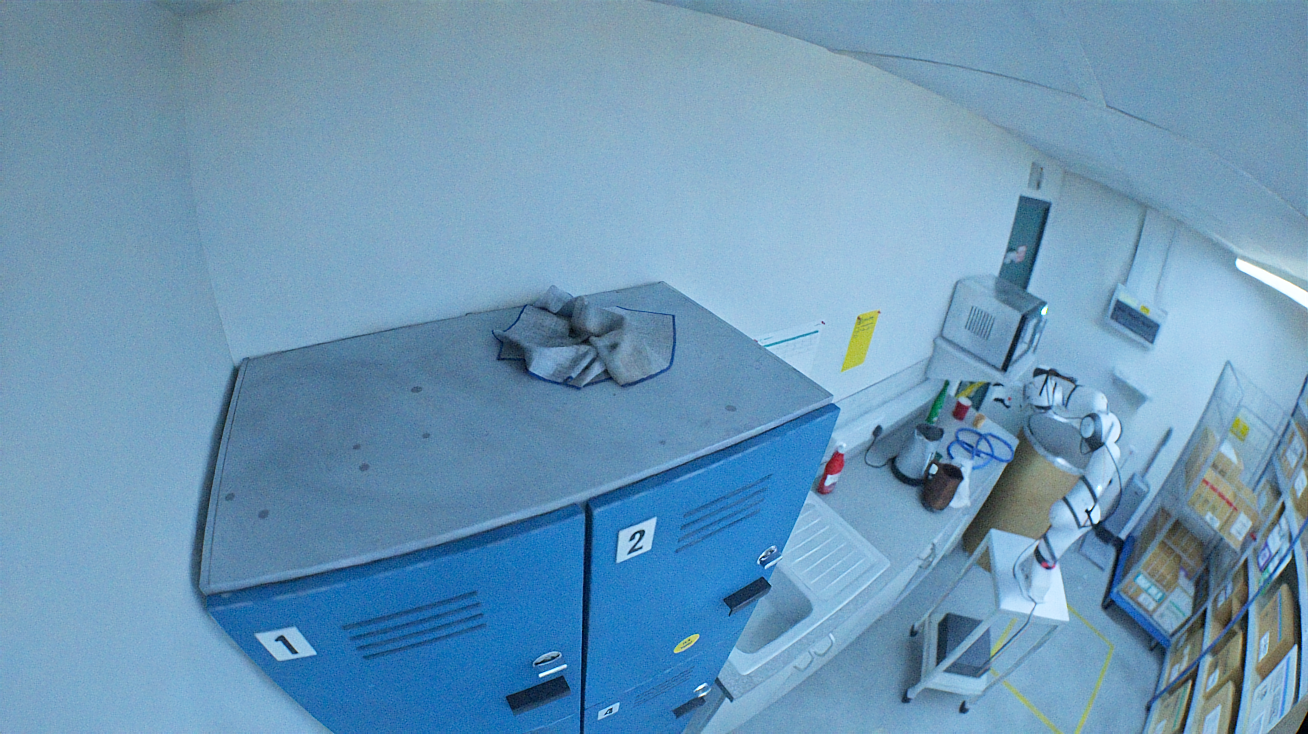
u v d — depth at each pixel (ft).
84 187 0.695
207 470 1.389
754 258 3.444
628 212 2.771
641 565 1.755
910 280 4.878
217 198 1.656
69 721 0.240
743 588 2.435
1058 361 8.474
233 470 1.364
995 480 6.688
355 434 1.627
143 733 0.432
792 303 3.906
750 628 4.363
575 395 1.947
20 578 0.291
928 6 1.248
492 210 2.380
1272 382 2.761
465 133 2.131
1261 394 3.083
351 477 1.439
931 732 4.630
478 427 1.731
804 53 2.817
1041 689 4.600
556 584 1.552
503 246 2.500
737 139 2.894
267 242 1.873
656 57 2.388
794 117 3.030
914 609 6.728
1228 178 0.911
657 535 1.701
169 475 1.067
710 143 2.814
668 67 2.449
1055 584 4.002
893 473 5.711
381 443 1.602
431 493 1.426
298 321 2.111
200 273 1.650
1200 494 3.738
